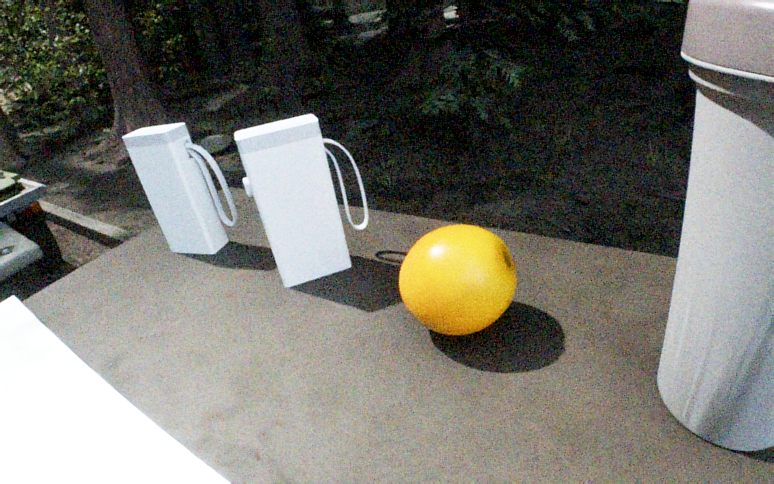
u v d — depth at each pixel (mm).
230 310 313
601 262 298
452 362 239
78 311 341
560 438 188
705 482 156
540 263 308
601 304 261
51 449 201
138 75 4817
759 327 132
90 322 324
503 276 223
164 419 230
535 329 251
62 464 192
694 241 150
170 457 192
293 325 288
